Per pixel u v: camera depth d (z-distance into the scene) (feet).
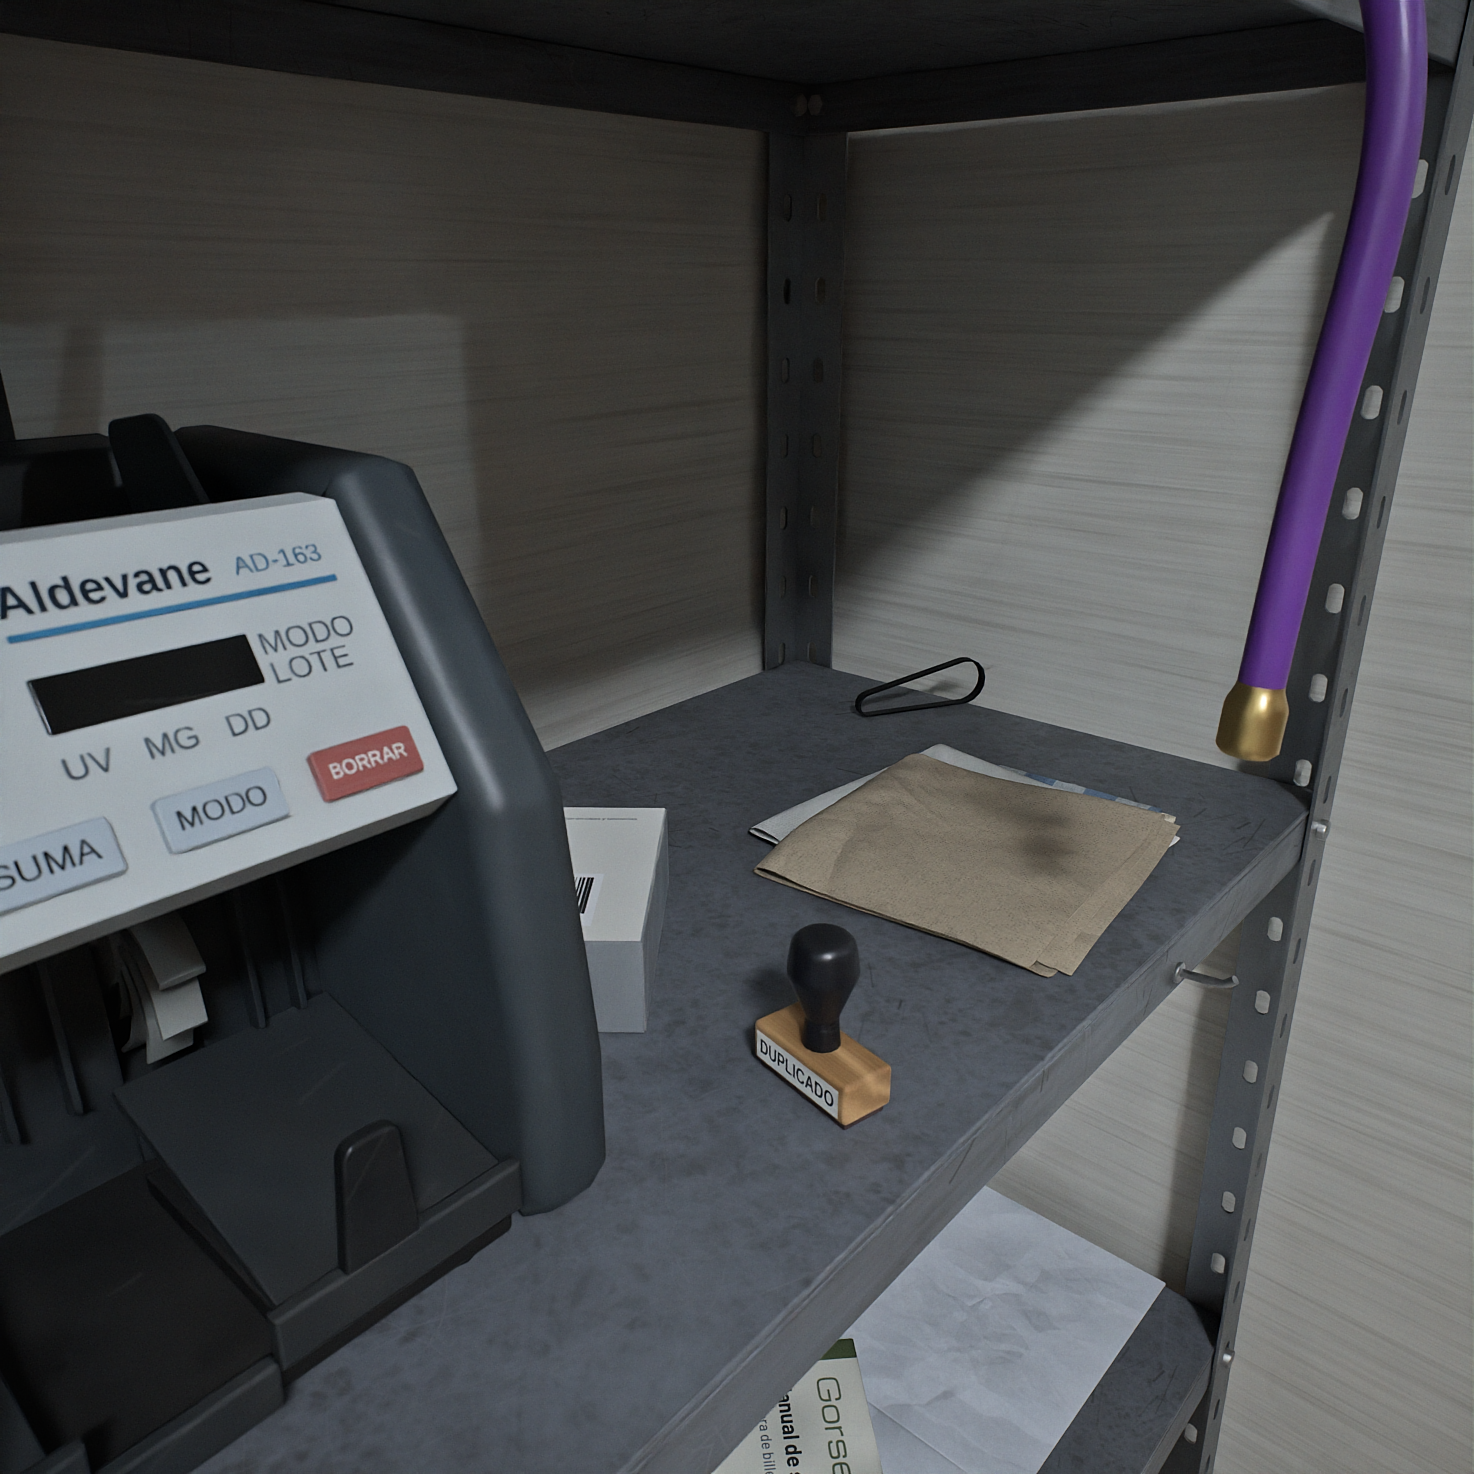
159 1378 0.983
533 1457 0.987
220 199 1.741
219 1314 1.040
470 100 2.000
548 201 2.159
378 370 1.986
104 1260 1.097
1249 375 2.205
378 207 1.922
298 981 1.277
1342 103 2.005
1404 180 1.111
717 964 1.667
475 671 1.058
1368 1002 2.375
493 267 2.105
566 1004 1.102
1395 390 1.875
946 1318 2.653
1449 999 2.274
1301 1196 2.583
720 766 2.326
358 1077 1.224
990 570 2.661
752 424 2.707
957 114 2.312
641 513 2.511
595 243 2.259
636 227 2.324
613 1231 1.211
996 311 2.491
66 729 0.848
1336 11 1.366
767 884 1.882
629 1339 1.091
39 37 1.493
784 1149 1.321
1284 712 1.271
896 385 2.692
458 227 2.036
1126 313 2.319
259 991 1.246
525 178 2.113
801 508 2.830
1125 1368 2.542
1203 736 2.445
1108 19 1.864
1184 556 2.371
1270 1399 2.774
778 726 2.527
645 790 2.220
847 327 2.736
